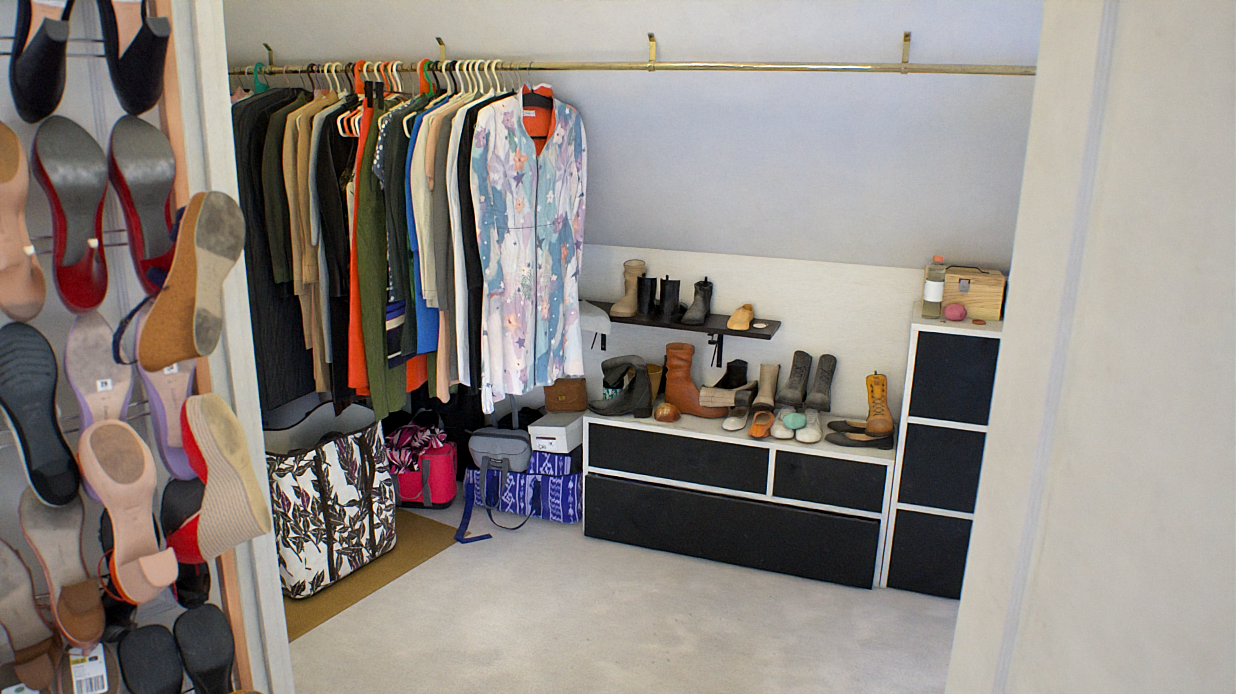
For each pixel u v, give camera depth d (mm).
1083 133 745
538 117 2574
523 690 2464
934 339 2762
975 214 2720
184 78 1246
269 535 1541
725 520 3149
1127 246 682
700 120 2622
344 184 2593
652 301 3255
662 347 3540
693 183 2947
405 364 2794
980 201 2652
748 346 3410
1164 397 632
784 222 3036
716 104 2535
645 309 3242
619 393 3299
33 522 1062
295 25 2642
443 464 3517
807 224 3013
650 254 3453
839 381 3318
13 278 954
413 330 2678
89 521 1225
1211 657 569
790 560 3099
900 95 2312
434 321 2636
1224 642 557
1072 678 749
